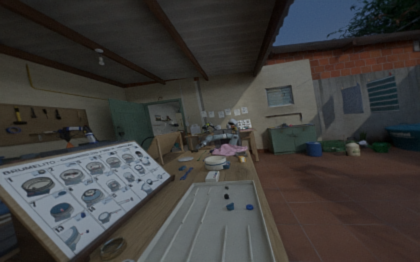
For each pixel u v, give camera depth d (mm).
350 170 1979
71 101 2600
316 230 1038
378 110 2317
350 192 1461
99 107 3115
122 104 3101
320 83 3233
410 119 3033
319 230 1035
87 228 332
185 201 478
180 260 269
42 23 1387
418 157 2178
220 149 1182
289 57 3319
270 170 2298
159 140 1076
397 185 1496
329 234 992
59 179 368
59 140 2325
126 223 400
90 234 327
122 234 358
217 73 3427
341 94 3187
